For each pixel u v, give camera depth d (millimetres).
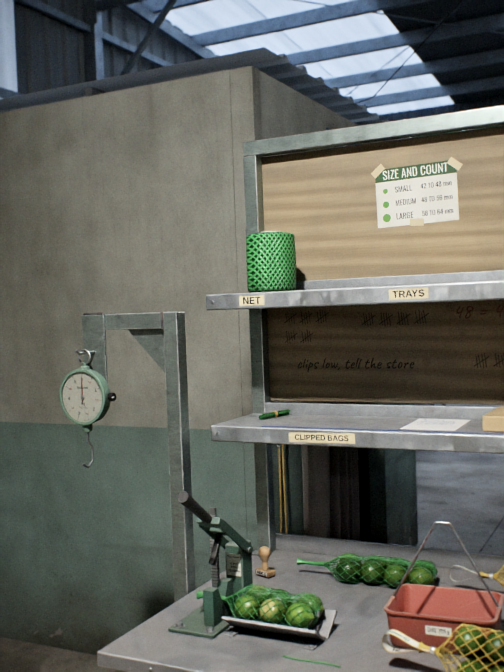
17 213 3786
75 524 3715
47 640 3822
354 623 1742
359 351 2163
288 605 1716
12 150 3782
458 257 2035
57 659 3667
